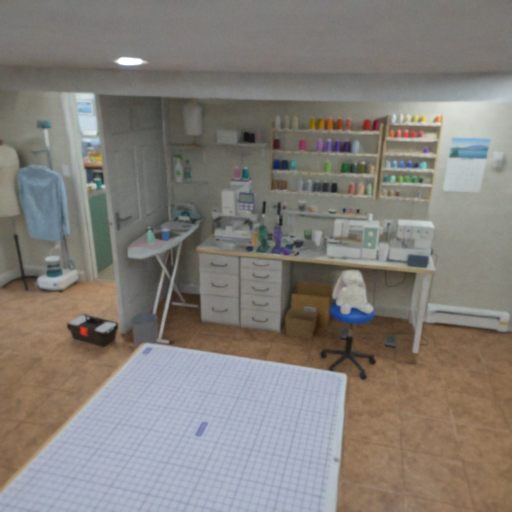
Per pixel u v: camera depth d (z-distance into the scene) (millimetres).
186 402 1828
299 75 2404
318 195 4155
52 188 4471
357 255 3683
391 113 3786
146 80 2597
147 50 1008
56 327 4110
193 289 4786
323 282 4439
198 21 521
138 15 491
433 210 3974
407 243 3754
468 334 4109
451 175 3842
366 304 3347
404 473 2627
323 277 4421
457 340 4006
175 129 4248
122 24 571
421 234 3548
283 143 4066
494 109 3616
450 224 3983
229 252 3836
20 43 961
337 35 638
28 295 4716
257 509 1381
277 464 1540
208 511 1373
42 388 3299
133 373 2006
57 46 996
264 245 3888
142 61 1443
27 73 2746
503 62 1370
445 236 4028
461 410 3145
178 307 4502
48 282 4749
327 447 1615
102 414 1760
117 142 3581
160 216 4394
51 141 4580
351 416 3056
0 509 1384
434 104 3694
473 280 4106
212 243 3966
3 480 2560
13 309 4426
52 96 4414
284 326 4176
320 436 1664
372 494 2489
